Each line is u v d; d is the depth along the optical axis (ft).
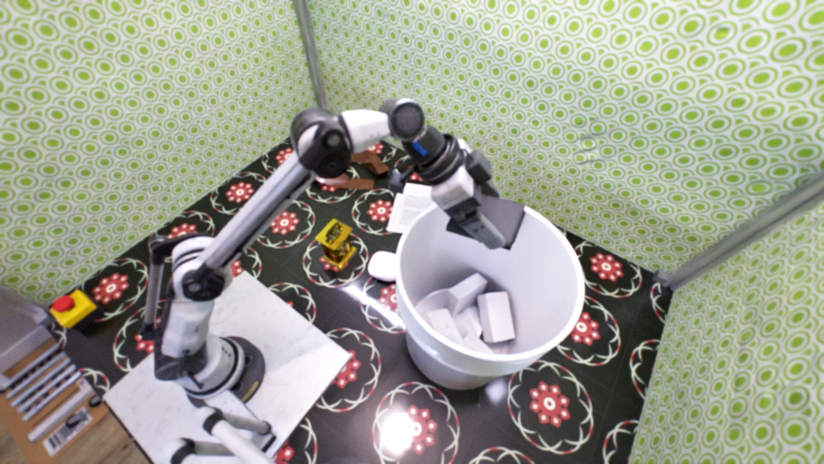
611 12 1.986
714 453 1.653
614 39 2.066
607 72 2.209
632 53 2.060
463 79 2.891
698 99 2.020
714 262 2.558
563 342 2.702
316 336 2.664
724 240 2.461
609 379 2.540
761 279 2.023
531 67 2.480
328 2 3.199
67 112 2.360
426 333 1.638
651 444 2.123
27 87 2.142
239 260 3.139
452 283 2.895
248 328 2.700
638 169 2.519
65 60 2.224
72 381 4.603
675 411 2.085
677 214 2.574
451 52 2.785
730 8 1.693
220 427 1.315
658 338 2.724
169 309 1.607
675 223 2.633
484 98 2.895
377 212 3.480
